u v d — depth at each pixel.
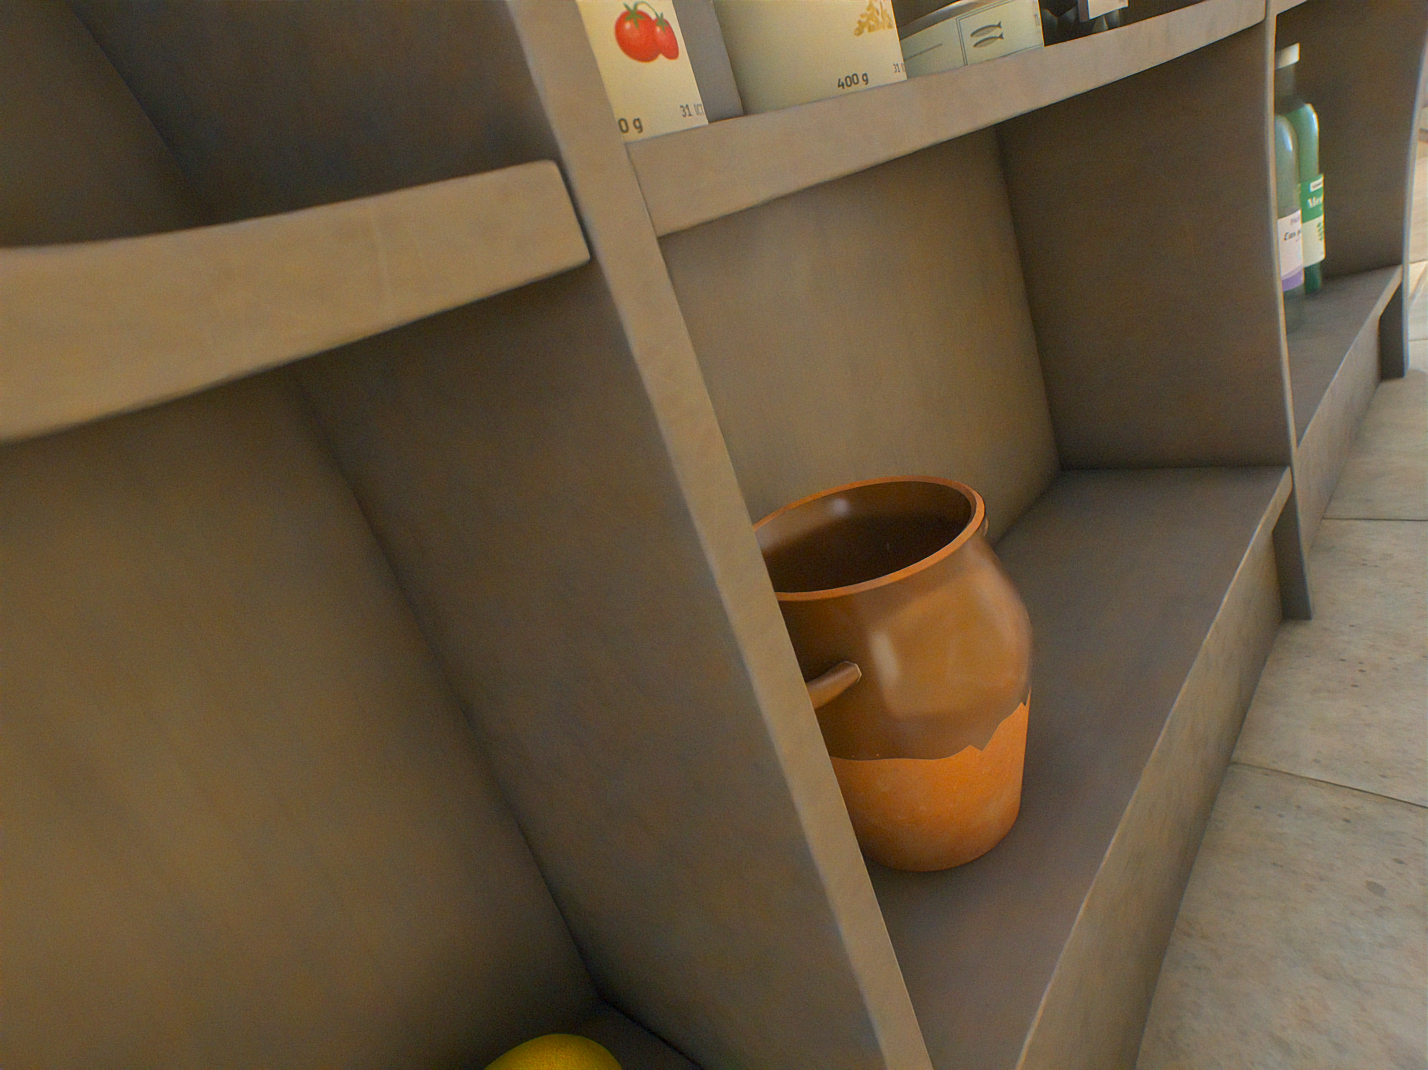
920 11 0.629
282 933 0.309
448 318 0.227
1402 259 1.091
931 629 0.355
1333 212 1.106
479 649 0.316
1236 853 0.553
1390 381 1.141
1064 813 0.426
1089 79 0.381
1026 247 0.744
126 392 0.121
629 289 0.184
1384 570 0.777
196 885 0.291
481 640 0.312
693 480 0.198
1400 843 0.539
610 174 0.180
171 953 0.288
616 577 0.233
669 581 0.218
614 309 0.184
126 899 0.279
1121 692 0.496
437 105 0.191
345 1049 0.327
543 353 0.208
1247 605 0.663
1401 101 1.040
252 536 0.300
